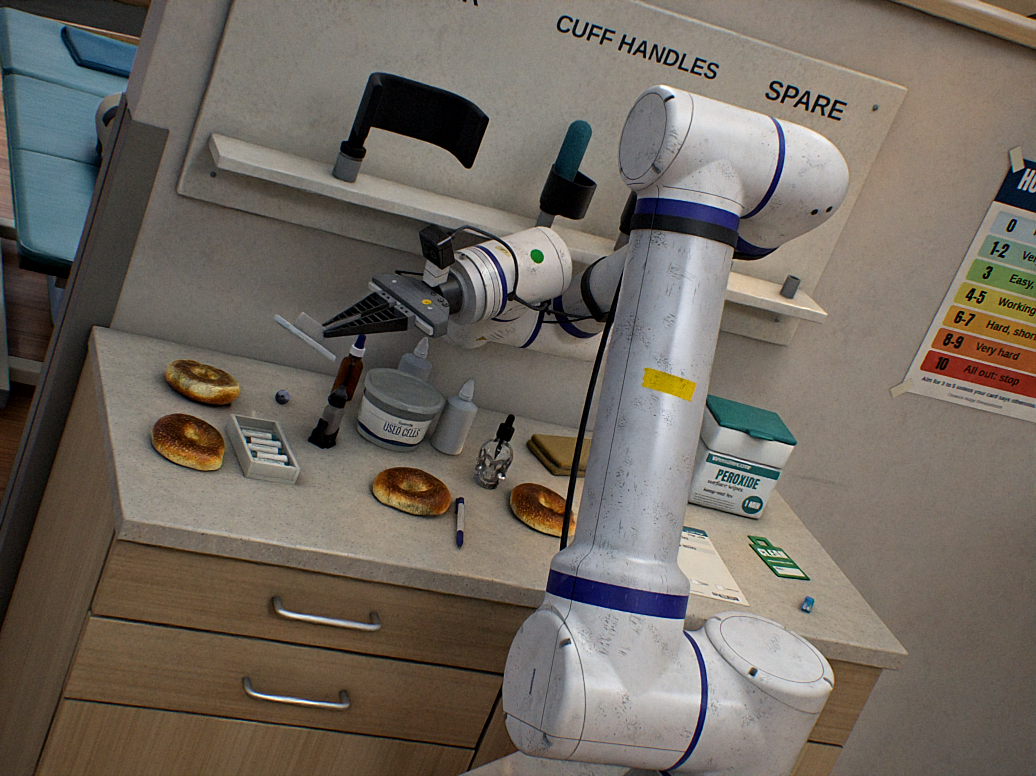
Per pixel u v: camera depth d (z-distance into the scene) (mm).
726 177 1895
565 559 1886
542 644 1879
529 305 2302
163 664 2114
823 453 2893
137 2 7673
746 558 2506
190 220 2404
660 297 1882
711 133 1883
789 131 1944
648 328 1883
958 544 3064
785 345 2752
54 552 2348
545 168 2497
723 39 2484
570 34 2416
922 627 3130
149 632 2088
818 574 2549
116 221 2373
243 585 2095
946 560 3074
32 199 3776
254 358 2525
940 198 2729
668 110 1873
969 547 3074
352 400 2510
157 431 2152
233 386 2329
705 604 2319
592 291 2329
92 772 2156
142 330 2458
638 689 1850
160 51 2289
